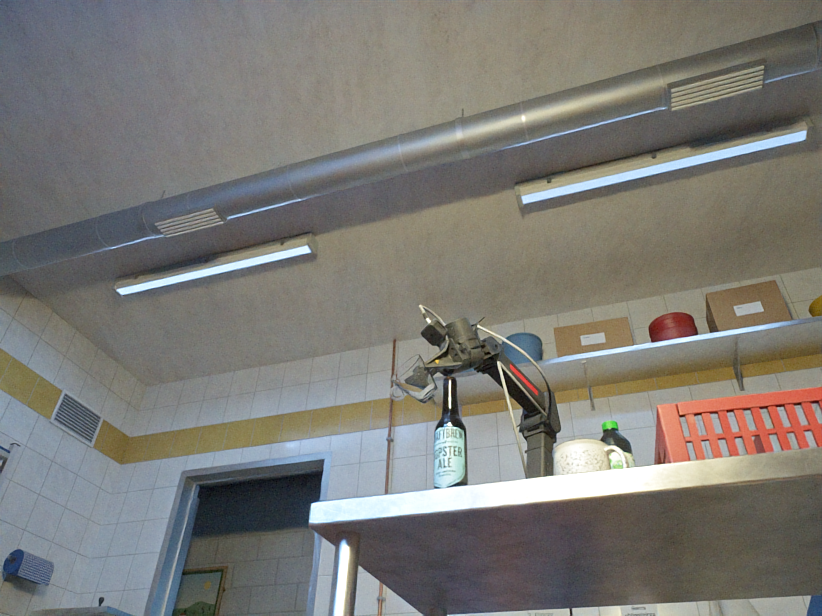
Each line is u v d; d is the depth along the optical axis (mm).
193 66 2526
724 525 938
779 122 2650
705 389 3156
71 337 3922
